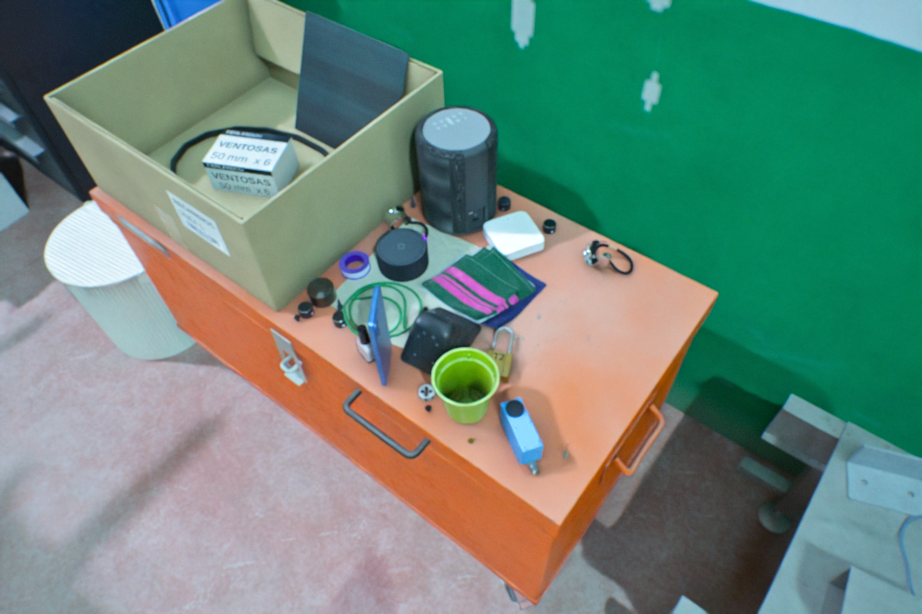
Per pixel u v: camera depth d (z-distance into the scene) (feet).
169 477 5.142
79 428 5.429
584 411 3.186
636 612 4.447
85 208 5.440
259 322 3.737
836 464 3.650
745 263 3.951
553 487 2.958
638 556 4.670
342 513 4.925
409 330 3.507
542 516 2.910
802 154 3.281
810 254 3.628
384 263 3.618
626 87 3.670
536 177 4.614
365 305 3.621
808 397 4.350
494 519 3.469
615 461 3.442
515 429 2.960
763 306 4.082
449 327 3.215
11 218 6.902
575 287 3.657
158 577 4.682
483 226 3.911
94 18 5.655
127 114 4.165
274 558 4.738
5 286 6.401
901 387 3.827
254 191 4.127
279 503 4.987
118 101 4.076
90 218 5.373
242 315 3.933
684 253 4.207
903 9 2.623
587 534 4.776
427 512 4.278
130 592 4.625
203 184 4.234
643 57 3.482
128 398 5.589
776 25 2.962
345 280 3.739
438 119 3.611
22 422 5.479
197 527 4.894
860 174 3.163
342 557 4.728
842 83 2.946
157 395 5.599
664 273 3.699
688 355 4.838
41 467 5.226
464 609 4.491
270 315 3.602
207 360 5.802
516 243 3.773
